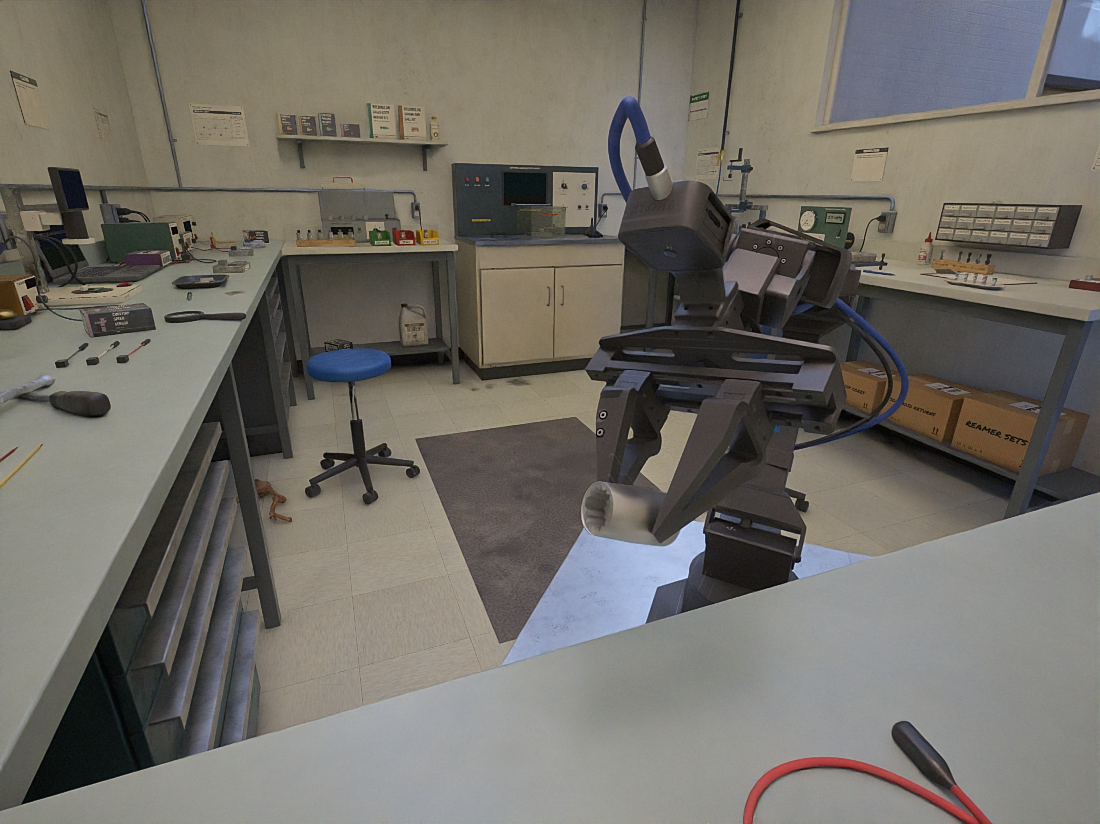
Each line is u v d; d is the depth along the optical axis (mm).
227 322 1365
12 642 400
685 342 333
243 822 288
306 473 2559
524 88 3857
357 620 1688
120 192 2791
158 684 742
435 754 324
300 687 1458
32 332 1249
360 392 3594
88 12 2667
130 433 742
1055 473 2228
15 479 622
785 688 370
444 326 4201
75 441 717
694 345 331
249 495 1502
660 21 4042
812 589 464
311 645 1593
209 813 292
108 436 732
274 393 2577
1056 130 2235
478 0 3585
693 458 285
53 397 809
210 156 3346
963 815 291
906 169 2815
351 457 2484
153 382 938
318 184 3598
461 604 1758
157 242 2393
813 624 426
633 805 298
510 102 3854
